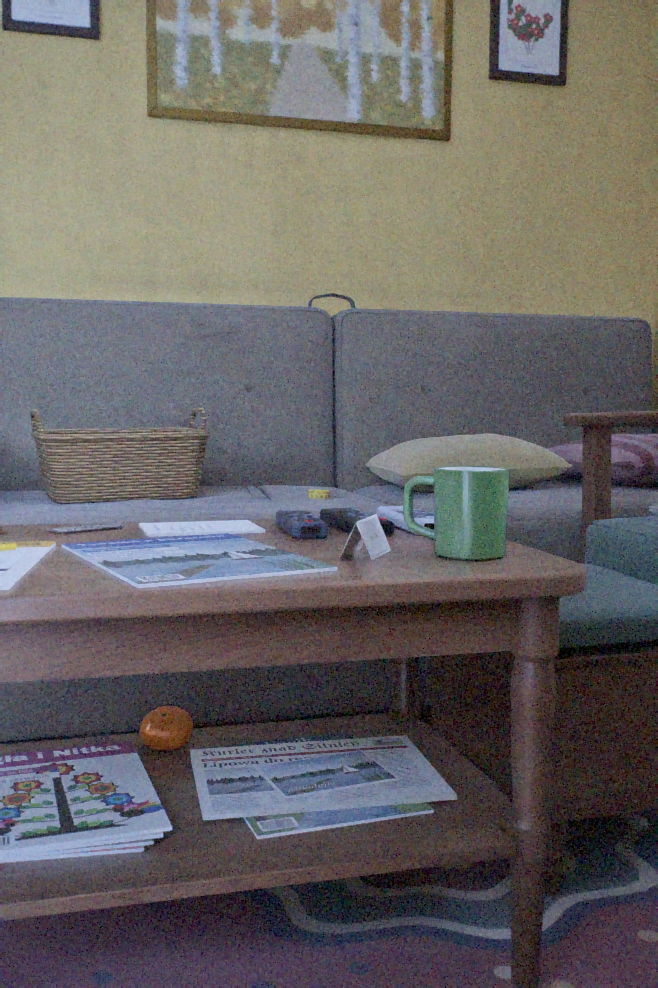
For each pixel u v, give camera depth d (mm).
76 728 1662
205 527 1267
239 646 936
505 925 1181
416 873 1309
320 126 2587
